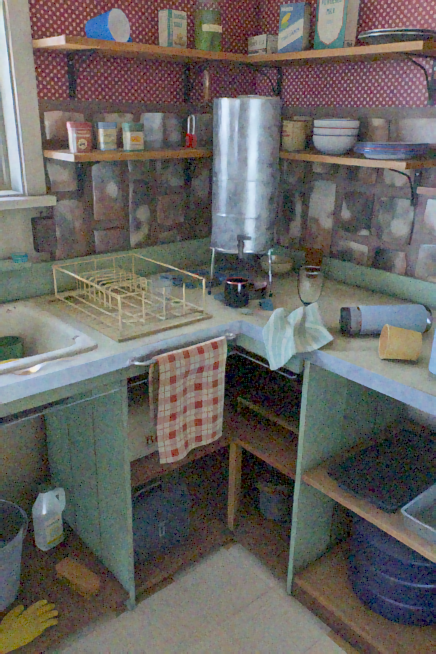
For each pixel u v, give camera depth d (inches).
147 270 84.65
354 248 81.40
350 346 60.62
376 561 65.56
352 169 78.75
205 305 72.50
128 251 81.55
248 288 70.95
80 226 76.13
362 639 65.85
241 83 87.32
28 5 64.47
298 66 82.42
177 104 80.89
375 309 62.70
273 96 80.66
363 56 66.90
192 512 84.87
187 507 78.01
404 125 71.57
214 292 77.80
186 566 78.60
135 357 59.07
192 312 66.76
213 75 83.61
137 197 80.72
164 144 81.36
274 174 71.63
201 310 67.60
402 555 63.41
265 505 83.53
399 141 72.49
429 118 68.99
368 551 66.31
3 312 68.43
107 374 58.57
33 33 66.12
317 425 66.72
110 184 77.36
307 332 62.47
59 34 68.00
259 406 79.03
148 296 75.01
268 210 72.48
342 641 68.16
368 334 64.04
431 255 72.57
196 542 79.04
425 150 66.27
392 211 75.37
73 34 69.04
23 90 66.58
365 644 65.65
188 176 84.97
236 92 87.19
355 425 72.42
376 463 68.85
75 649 66.49
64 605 68.80
